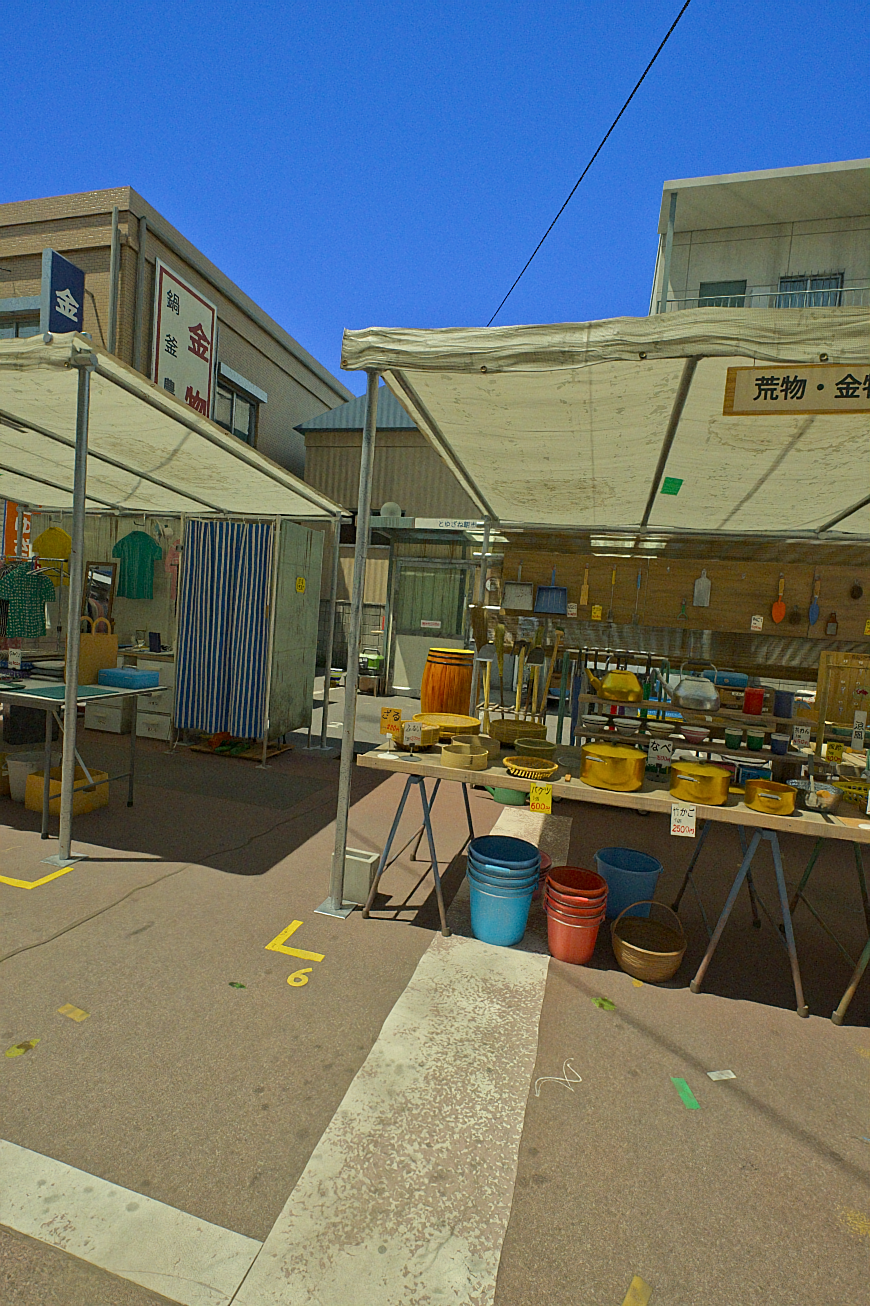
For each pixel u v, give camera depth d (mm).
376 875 2471
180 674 4787
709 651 4499
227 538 4652
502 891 2310
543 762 2400
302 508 5249
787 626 4256
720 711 2624
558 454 3237
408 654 9069
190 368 10514
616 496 3975
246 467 4199
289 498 4950
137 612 6021
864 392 1921
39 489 5460
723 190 10924
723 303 12046
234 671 4665
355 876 2617
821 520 4137
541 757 2497
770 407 1995
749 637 4421
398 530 9079
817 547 4281
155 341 9683
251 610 4605
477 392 2613
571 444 3063
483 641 4561
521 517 4766
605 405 2609
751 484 3387
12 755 3620
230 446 3793
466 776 2266
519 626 4877
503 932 2347
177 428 3539
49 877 2630
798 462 2986
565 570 4657
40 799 3373
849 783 2367
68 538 6023
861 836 1920
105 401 3192
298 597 4910
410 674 9072
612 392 2493
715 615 4380
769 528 4412
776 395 1989
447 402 2791
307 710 5241
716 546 4459
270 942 2259
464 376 2483
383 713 2433
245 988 1983
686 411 2680
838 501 3642
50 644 7565
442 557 8917
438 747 2682
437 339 2173
